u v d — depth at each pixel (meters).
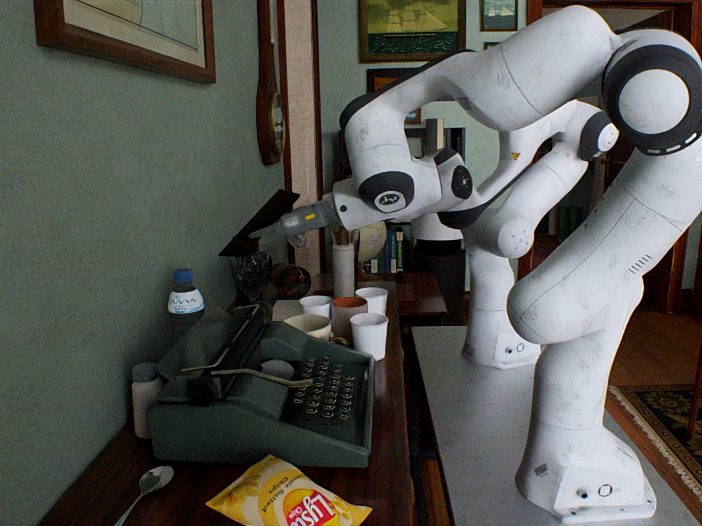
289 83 3.051
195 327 0.846
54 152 0.647
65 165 0.672
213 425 0.684
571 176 1.267
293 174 3.175
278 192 0.899
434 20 3.095
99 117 0.755
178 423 0.687
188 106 1.113
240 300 1.427
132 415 0.849
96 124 0.747
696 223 3.271
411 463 1.654
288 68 3.031
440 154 1.100
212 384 0.668
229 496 0.574
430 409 1.121
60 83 0.656
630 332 3.133
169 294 1.013
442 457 0.950
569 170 1.262
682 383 2.465
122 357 0.822
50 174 0.639
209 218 1.252
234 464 0.709
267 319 1.096
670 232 0.626
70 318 0.682
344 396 0.808
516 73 0.615
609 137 1.173
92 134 0.737
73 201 0.691
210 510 0.617
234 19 1.450
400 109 0.815
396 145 0.795
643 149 0.573
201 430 0.687
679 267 3.329
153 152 0.943
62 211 0.666
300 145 3.132
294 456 0.686
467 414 1.095
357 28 3.152
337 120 3.291
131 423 0.814
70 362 0.679
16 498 0.557
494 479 0.881
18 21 0.567
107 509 0.615
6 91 0.554
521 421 1.059
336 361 0.980
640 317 3.375
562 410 0.772
